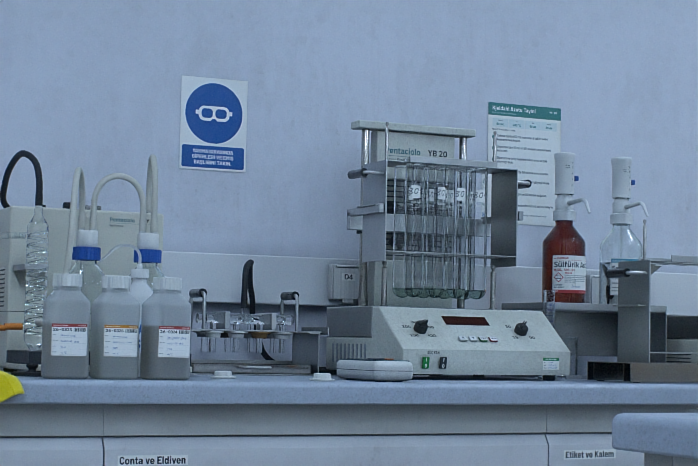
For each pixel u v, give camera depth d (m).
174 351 2.868
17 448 2.731
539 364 3.388
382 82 3.862
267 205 3.720
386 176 3.443
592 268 4.086
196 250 3.641
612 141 4.132
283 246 3.732
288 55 3.762
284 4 3.764
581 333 3.932
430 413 3.074
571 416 3.207
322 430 2.978
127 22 3.600
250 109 3.715
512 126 4.006
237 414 2.909
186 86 3.650
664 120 4.205
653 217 4.174
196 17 3.670
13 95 3.483
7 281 3.198
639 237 4.152
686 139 4.231
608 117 4.131
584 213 4.085
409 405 3.056
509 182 3.608
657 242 4.175
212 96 3.675
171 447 2.847
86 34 3.559
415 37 3.906
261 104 3.727
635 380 3.323
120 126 3.581
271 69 3.742
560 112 4.068
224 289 3.612
